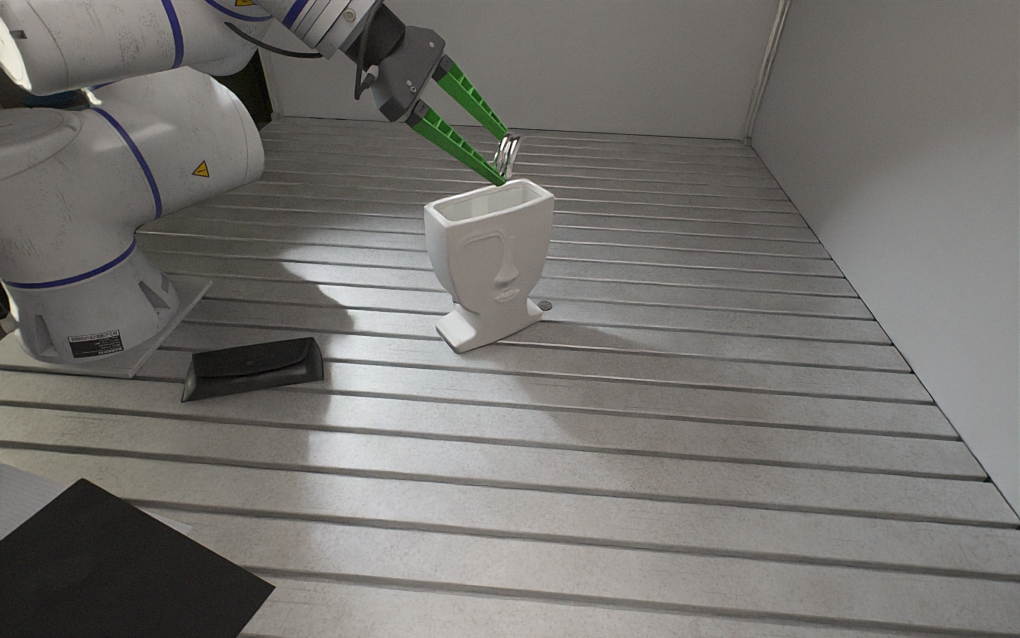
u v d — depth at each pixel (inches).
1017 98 24.97
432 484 24.03
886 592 20.83
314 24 19.65
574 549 21.85
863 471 25.57
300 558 21.27
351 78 57.27
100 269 27.88
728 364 30.61
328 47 20.46
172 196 29.66
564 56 54.39
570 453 25.54
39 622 19.16
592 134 58.31
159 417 27.08
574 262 38.46
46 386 27.97
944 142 29.36
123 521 22.24
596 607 20.15
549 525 22.64
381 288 35.84
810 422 27.41
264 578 20.63
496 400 28.03
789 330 33.12
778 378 29.83
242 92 73.35
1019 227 24.42
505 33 53.51
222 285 35.22
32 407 27.36
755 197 47.38
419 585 20.88
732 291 36.18
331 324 32.44
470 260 27.22
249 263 37.29
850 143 38.40
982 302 26.16
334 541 21.85
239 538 21.85
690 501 24.11
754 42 52.36
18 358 29.02
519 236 28.11
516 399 28.12
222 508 22.98
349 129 57.60
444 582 20.69
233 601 19.93
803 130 45.55
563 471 24.74
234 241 39.47
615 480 24.44
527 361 30.37
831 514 23.91
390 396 28.32
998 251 25.45
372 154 52.57
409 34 22.04
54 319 27.73
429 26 53.64
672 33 52.41
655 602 20.35
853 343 32.75
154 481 23.79
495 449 25.60
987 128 26.56
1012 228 24.78
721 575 21.18
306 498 23.33
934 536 22.71
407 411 27.29
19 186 24.07
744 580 21.05
